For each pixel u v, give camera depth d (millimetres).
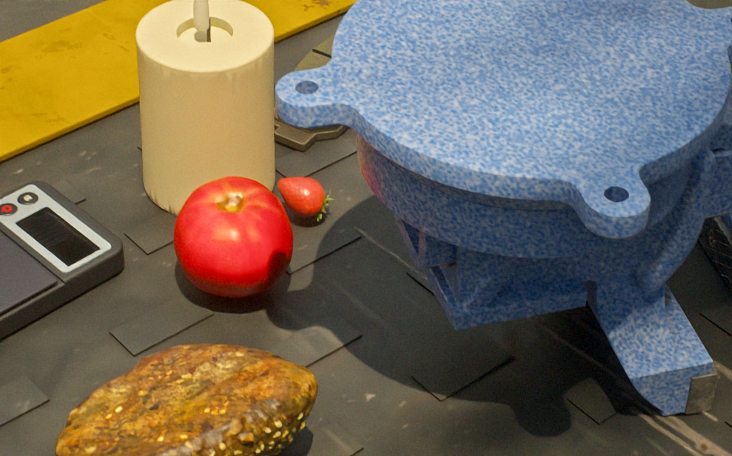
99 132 1001
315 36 1086
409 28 773
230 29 913
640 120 720
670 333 832
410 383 850
